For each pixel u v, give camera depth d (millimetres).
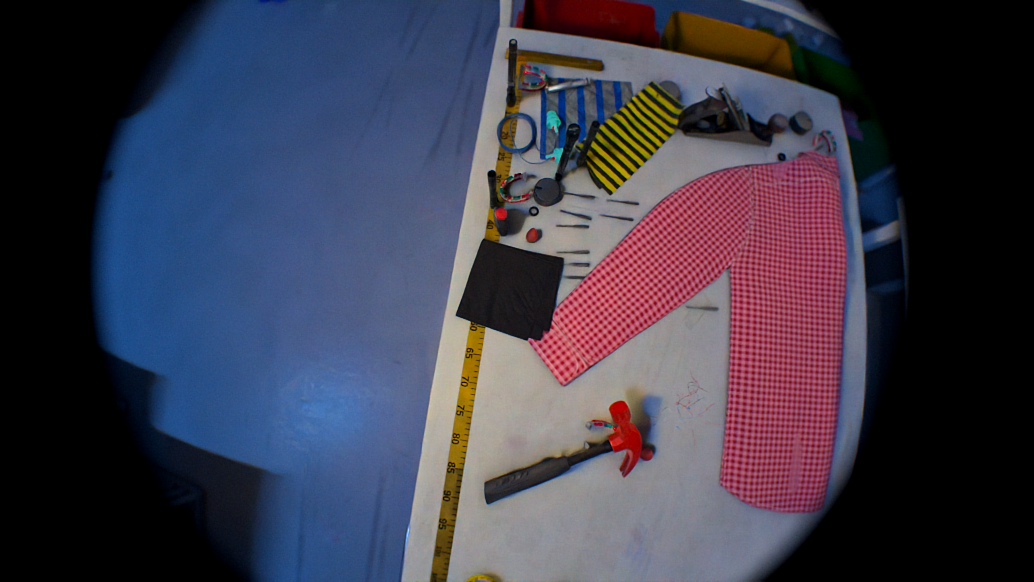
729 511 580
